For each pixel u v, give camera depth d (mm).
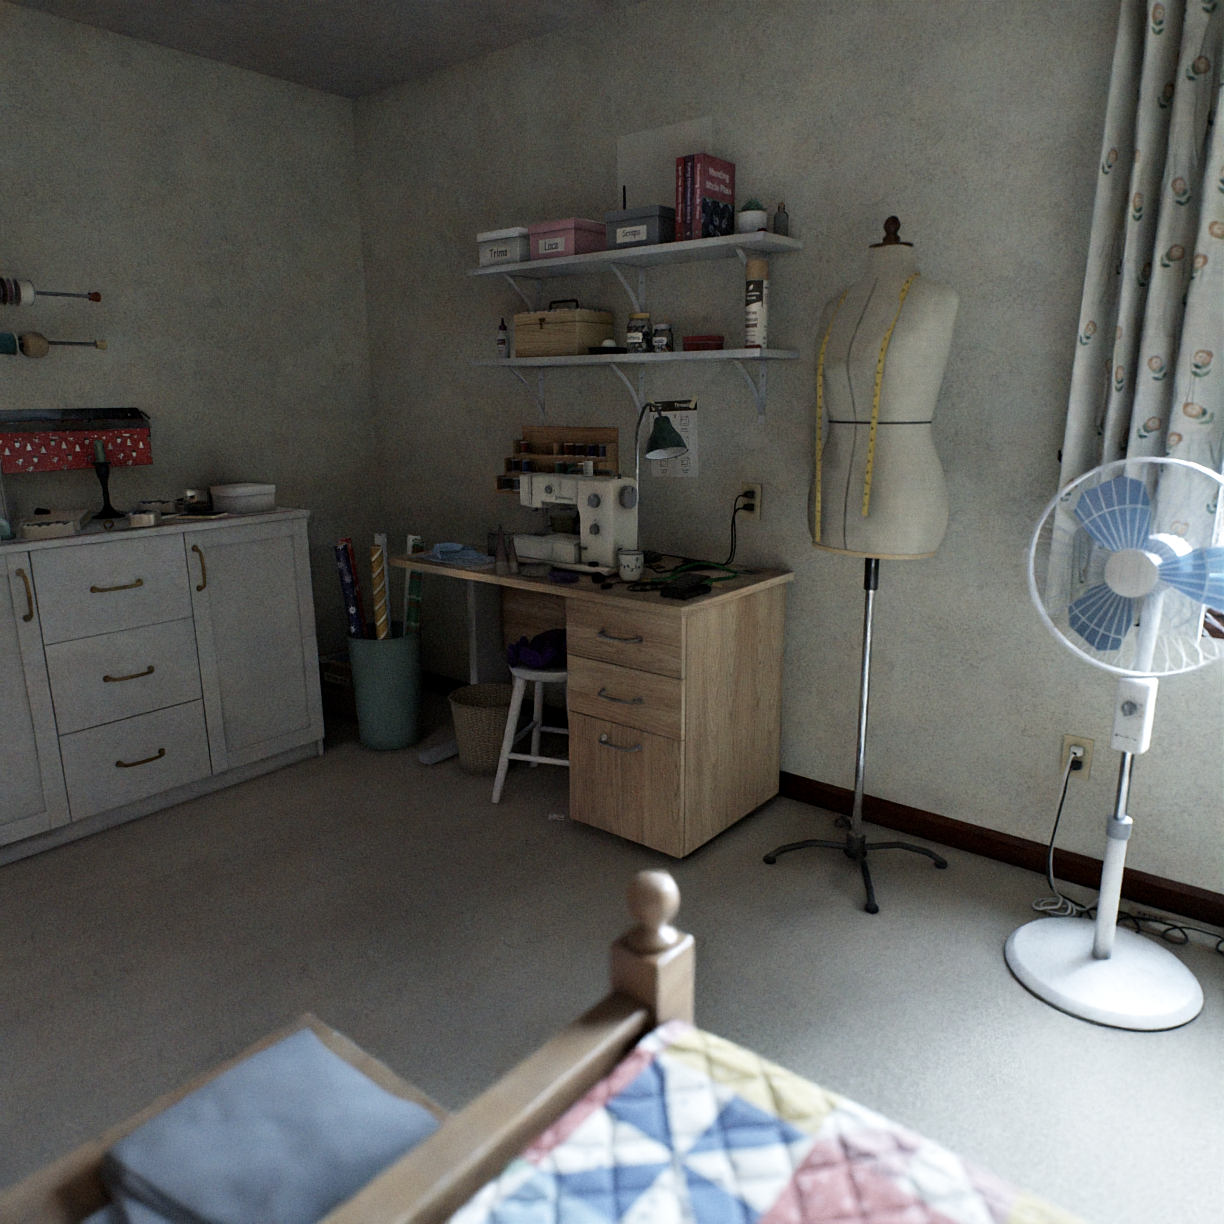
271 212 3474
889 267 2137
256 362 3512
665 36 2743
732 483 2886
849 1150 828
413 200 3554
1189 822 2245
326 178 3631
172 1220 910
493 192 3288
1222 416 1937
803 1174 808
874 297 2141
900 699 2664
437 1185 781
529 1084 893
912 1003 1965
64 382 3006
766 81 2572
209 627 2911
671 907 1004
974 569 2460
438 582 3890
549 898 2382
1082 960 2038
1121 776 1949
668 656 2410
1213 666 2152
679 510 3033
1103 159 1986
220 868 2544
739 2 2579
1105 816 2366
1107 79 2069
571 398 3237
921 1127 1635
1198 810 2228
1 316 2844
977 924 2254
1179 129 1882
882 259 2142
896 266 2133
